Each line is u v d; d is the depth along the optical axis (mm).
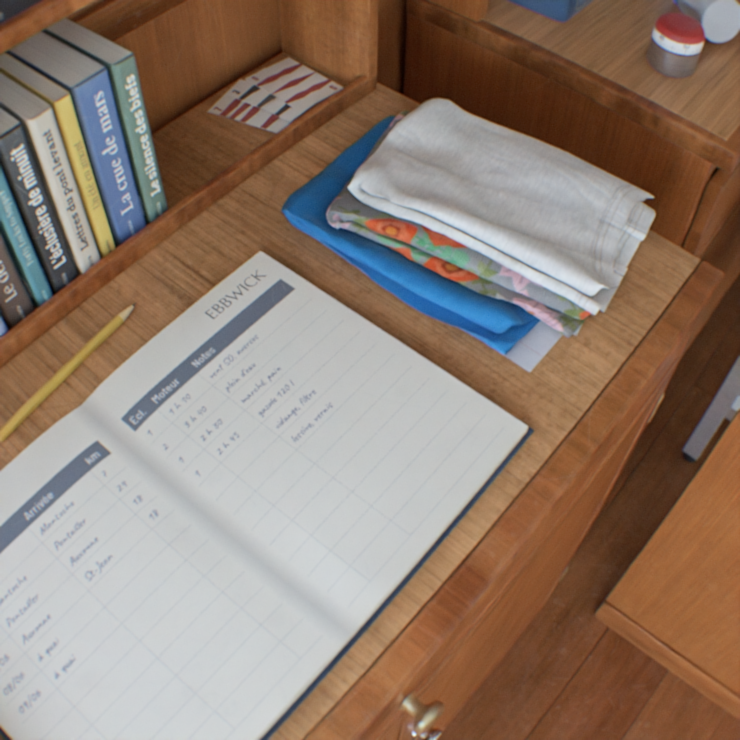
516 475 589
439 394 618
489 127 784
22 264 622
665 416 1675
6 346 632
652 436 1647
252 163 758
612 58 931
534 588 950
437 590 542
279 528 554
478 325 661
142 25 719
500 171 736
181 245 719
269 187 762
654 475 1595
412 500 566
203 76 838
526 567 697
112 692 485
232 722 476
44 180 604
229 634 509
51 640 503
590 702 1336
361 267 693
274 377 625
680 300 684
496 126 786
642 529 1527
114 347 654
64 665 494
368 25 776
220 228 731
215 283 693
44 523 552
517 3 993
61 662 495
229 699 485
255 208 745
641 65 925
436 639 519
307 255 712
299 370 629
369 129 811
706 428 1512
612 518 1542
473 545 558
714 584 1120
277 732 484
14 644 501
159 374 625
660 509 1551
